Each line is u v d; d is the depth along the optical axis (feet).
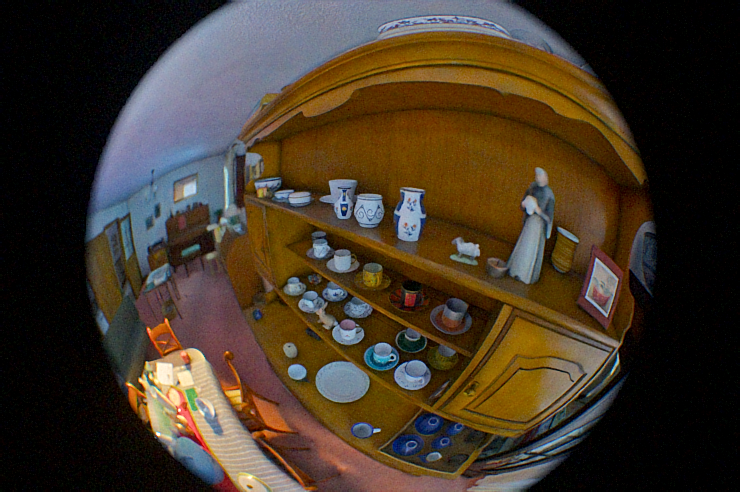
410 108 1.492
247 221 3.375
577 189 0.682
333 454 2.374
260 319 3.831
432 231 1.426
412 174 1.822
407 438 1.599
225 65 0.787
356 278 2.071
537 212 0.653
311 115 1.275
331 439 2.914
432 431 1.658
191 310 6.031
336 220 1.561
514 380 0.710
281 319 3.964
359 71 0.801
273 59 1.413
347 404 2.304
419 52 0.511
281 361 2.922
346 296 2.863
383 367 1.794
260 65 1.445
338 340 2.112
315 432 3.059
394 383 1.629
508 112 0.824
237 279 6.469
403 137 1.737
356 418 2.055
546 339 0.560
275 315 4.048
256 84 2.214
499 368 0.793
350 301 2.762
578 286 0.658
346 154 2.310
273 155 3.371
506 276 0.855
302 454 2.122
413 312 1.598
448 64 0.502
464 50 0.354
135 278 3.723
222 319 6.336
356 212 1.386
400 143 1.785
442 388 1.387
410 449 1.296
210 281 8.620
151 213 5.849
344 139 2.254
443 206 1.713
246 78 1.718
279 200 2.223
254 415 1.806
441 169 1.606
